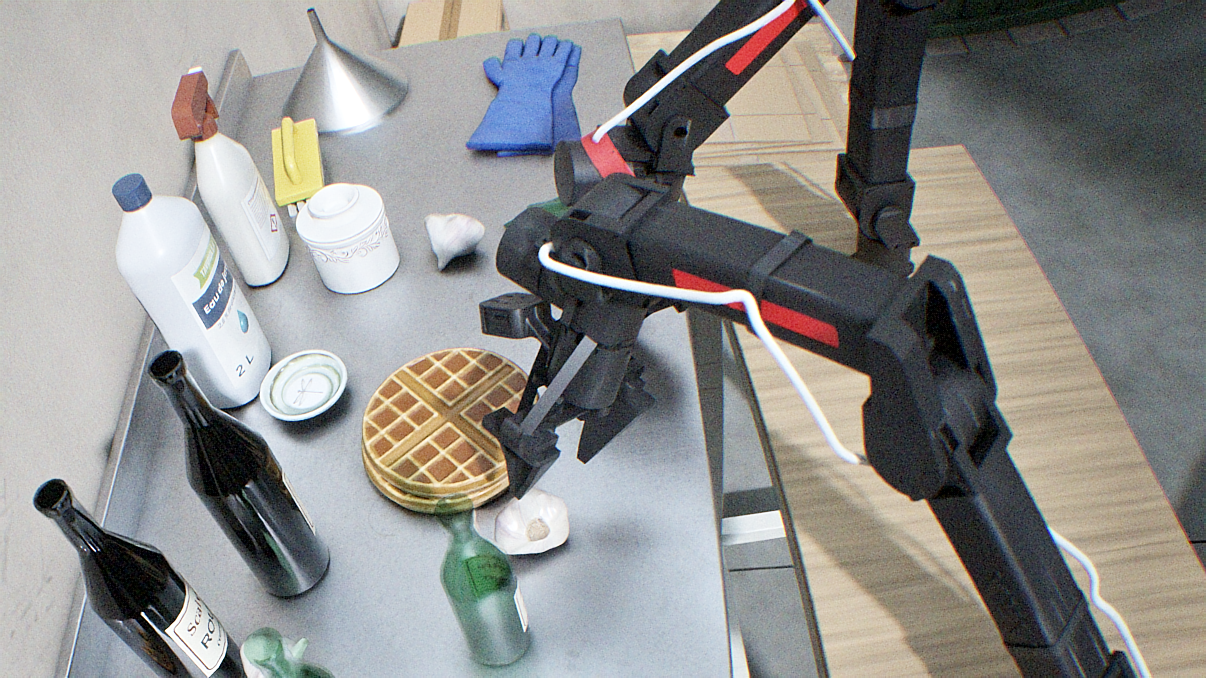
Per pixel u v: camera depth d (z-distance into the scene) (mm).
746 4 669
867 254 901
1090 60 2098
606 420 840
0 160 886
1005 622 558
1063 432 777
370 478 1006
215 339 1038
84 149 1036
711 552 864
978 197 934
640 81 766
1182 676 645
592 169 806
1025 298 856
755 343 937
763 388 910
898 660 746
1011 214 1948
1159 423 1599
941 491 557
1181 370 1632
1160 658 657
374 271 1135
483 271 1114
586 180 810
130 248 943
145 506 1099
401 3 2496
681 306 891
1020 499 519
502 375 986
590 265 643
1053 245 1871
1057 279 1827
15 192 912
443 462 955
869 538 803
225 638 920
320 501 1026
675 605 852
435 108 1302
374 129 1316
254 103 1447
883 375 485
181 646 862
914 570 775
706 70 712
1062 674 538
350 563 979
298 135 1295
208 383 1091
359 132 1323
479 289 1102
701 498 892
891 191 807
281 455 1072
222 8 1428
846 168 831
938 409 487
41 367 956
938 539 779
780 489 868
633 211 610
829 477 843
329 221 1095
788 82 2117
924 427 485
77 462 1014
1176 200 1821
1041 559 525
